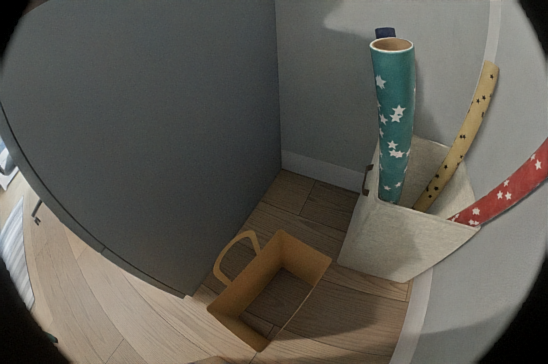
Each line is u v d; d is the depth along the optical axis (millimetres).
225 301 300
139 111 229
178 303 428
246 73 432
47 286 286
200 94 329
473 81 297
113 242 219
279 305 439
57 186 130
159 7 189
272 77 547
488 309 97
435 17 270
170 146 301
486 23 181
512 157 174
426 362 144
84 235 171
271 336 369
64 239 509
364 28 389
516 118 162
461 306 175
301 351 330
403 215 282
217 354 320
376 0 325
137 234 265
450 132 416
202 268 473
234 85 408
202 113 349
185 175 351
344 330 362
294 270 484
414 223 279
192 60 285
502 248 142
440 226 250
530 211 95
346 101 544
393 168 226
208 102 354
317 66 519
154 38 207
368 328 352
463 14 215
